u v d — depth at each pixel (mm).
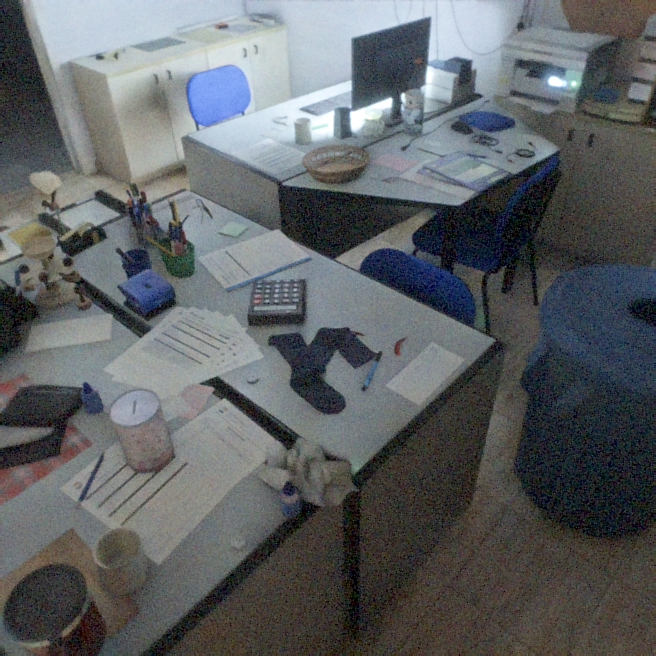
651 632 1673
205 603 1025
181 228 1800
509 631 1684
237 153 2505
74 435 1324
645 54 2560
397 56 2587
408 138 2595
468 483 1849
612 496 1737
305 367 1467
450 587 1787
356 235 2879
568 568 1825
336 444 1288
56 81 3687
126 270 1708
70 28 3627
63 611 864
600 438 1616
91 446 1300
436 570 1830
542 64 2890
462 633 1683
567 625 1693
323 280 1771
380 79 2578
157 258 1887
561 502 1841
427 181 2253
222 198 2653
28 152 4436
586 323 1588
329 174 2210
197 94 3242
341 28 3973
